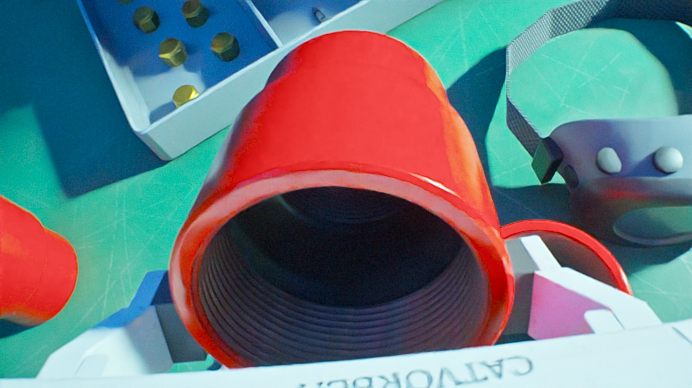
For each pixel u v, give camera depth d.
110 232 0.317
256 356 0.118
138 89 0.354
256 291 0.131
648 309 0.097
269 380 0.080
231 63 0.351
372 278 0.150
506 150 0.303
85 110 0.359
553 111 0.308
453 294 0.122
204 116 0.312
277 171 0.085
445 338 0.117
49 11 0.408
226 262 0.123
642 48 0.318
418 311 0.132
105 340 0.103
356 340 0.133
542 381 0.074
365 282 0.150
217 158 0.108
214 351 0.112
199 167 0.326
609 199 0.226
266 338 0.124
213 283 0.114
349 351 0.129
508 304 0.100
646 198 0.214
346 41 0.142
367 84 0.109
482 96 0.319
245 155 0.094
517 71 0.323
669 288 0.259
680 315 0.253
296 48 0.151
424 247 0.147
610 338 0.082
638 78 0.310
